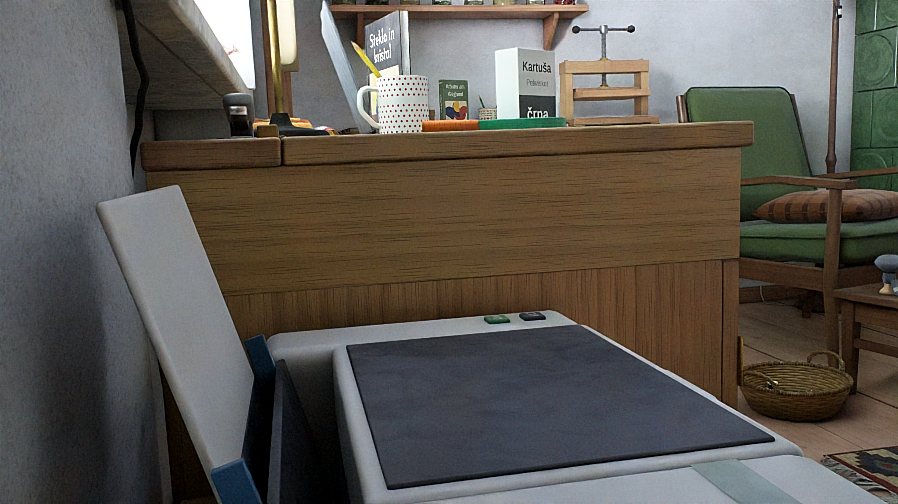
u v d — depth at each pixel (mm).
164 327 314
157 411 1546
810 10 3275
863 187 3279
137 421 546
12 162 335
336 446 556
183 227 445
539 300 685
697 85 3211
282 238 631
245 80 1693
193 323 374
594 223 687
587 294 694
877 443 1799
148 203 371
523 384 435
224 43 1675
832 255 2246
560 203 678
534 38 3041
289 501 341
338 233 640
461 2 2963
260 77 2844
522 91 895
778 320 3038
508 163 663
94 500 426
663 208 699
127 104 1457
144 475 557
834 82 3094
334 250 641
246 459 384
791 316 3097
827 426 1914
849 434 1858
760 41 3245
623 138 678
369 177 639
